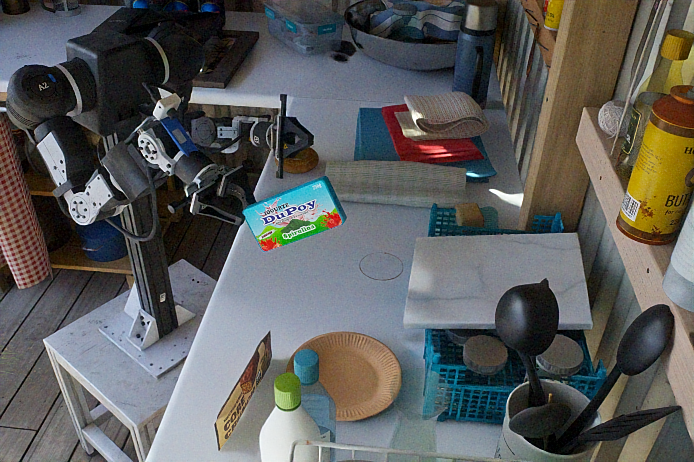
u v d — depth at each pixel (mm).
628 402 890
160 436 919
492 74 2013
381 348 1046
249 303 1146
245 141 1414
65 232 2534
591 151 1000
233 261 1241
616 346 955
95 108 1226
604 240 1045
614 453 927
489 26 1654
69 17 2382
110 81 1210
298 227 1002
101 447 1779
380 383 1002
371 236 1314
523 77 1890
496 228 1203
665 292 680
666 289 678
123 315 1711
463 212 1281
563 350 905
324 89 1896
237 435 922
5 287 2496
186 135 1039
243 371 944
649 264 742
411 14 2031
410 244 1295
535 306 717
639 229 751
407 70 2025
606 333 1002
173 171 1043
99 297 2479
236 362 1033
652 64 943
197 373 1013
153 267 1528
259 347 981
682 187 708
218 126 1423
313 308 1139
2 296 2473
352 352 1054
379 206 1403
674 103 679
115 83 1220
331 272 1219
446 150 1513
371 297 1165
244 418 946
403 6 2054
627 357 700
